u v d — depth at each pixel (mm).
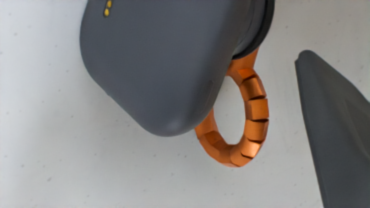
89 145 258
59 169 256
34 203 257
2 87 233
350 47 295
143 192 278
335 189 127
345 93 149
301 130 302
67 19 234
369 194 121
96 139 258
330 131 135
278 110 291
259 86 244
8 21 225
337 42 290
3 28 225
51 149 251
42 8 228
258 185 304
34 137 246
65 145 253
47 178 256
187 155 280
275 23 272
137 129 264
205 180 289
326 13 281
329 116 138
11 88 235
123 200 275
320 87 144
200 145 281
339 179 128
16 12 225
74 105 248
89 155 259
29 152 248
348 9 285
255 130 244
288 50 280
